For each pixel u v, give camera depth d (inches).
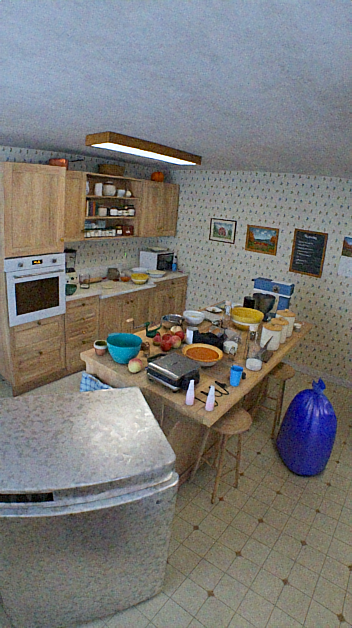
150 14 27.37
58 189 108.86
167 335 87.88
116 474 40.58
